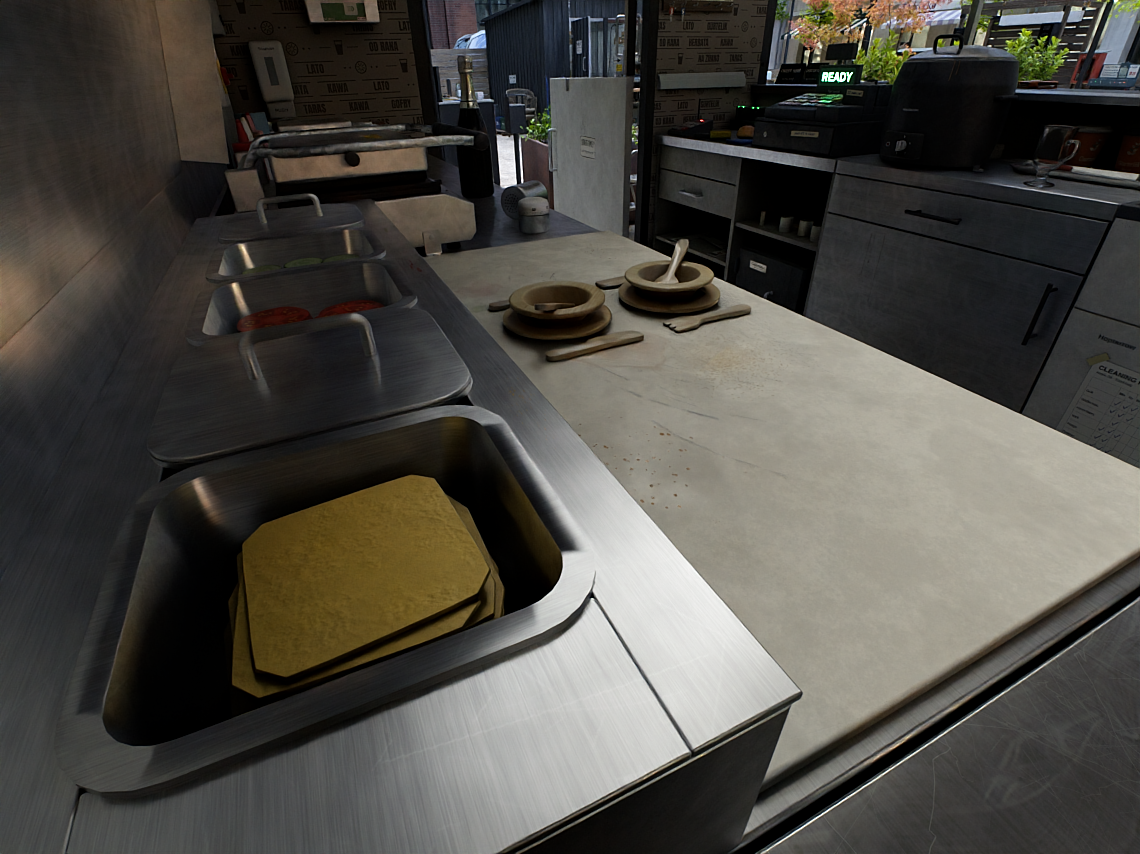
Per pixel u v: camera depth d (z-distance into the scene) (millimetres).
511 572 295
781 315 676
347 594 221
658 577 205
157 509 241
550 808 141
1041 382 1467
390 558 238
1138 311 1245
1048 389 1456
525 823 138
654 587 201
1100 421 1364
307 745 156
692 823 183
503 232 1115
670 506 387
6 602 202
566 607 190
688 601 196
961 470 411
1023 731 260
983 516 369
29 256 279
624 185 2922
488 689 170
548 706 164
